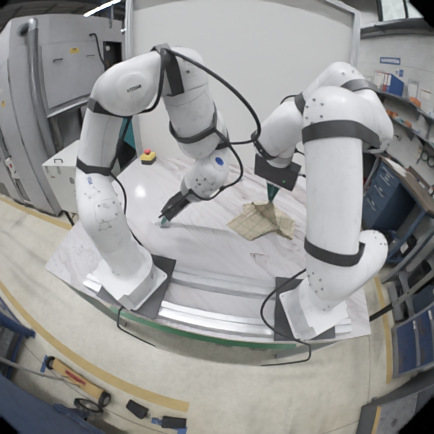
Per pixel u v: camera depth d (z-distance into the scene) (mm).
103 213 245
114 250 295
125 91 166
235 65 645
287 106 271
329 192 156
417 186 943
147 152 949
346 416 369
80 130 1798
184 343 974
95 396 539
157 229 636
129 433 412
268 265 537
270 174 509
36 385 424
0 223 1572
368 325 338
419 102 742
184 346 958
